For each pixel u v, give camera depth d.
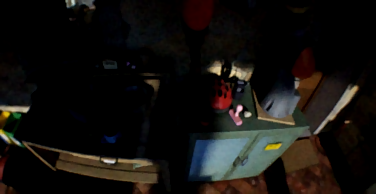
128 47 0.933
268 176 1.487
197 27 0.527
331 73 1.469
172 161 1.633
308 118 2.010
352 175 1.205
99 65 0.913
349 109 1.489
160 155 0.751
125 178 1.191
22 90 1.079
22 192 0.978
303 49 0.535
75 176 1.360
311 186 1.309
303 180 1.390
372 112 0.987
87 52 1.003
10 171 0.804
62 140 0.748
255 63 1.038
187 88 1.028
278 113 0.832
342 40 1.129
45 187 1.156
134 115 0.900
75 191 1.234
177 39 0.911
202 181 1.417
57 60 0.946
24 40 0.761
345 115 1.578
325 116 1.622
